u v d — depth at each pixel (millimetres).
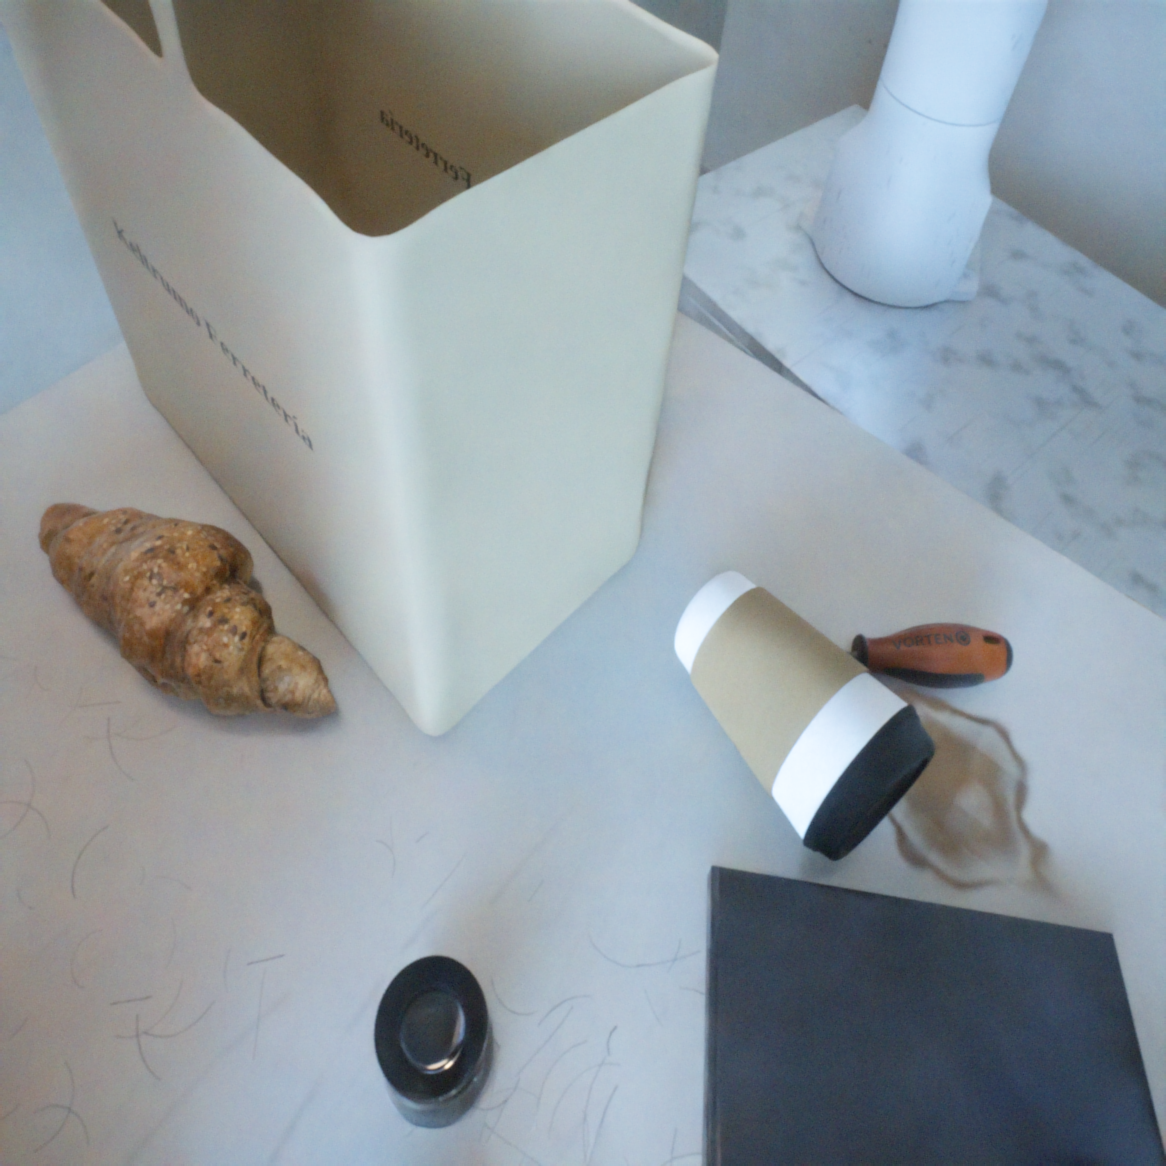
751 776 370
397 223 458
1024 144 1225
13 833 328
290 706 348
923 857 357
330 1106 288
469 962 317
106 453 437
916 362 733
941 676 387
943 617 428
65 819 333
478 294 235
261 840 335
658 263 301
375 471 260
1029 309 792
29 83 340
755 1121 288
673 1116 296
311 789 349
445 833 344
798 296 770
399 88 400
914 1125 291
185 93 234
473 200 215
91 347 935
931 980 319
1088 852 365
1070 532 637
